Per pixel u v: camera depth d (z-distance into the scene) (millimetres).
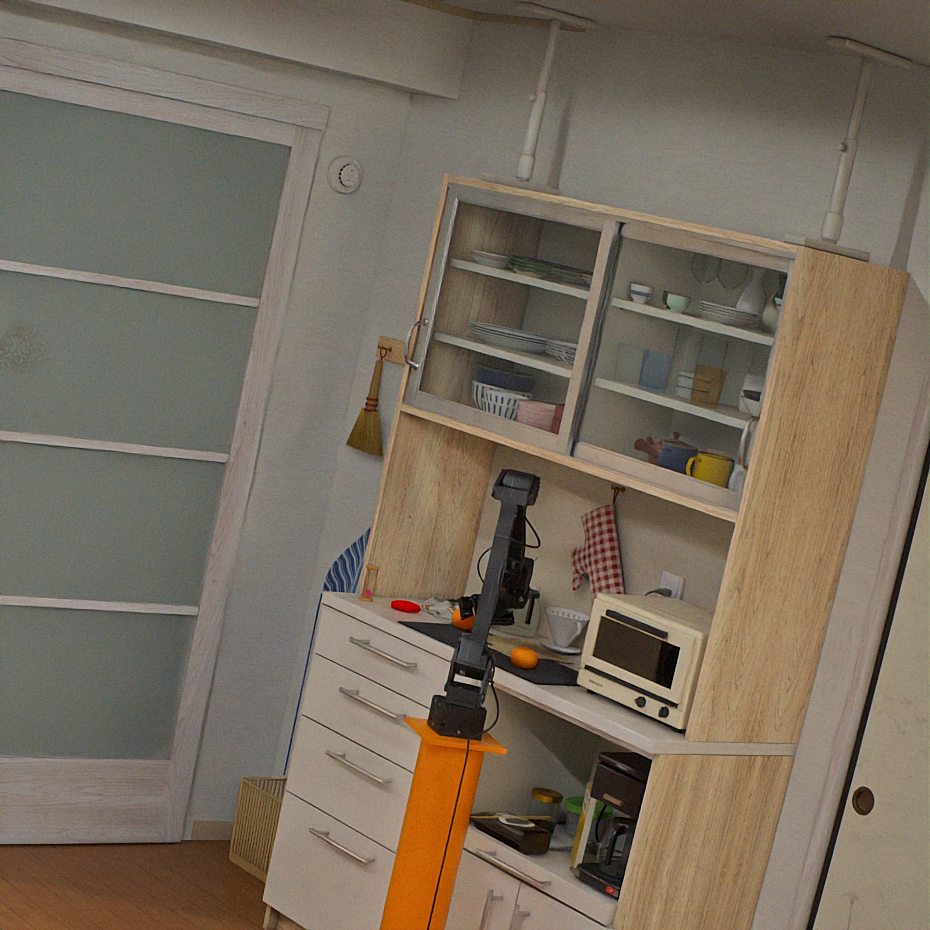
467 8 5905
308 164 6005
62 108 5554
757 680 4887
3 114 5466
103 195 5694
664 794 4819
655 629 4867
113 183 5700
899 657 4844
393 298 6218
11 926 5493
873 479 4881
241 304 6020
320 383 6288
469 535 5870
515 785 5390
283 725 6557
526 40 5811
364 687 5539
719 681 4816
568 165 5675
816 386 4731
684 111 5356
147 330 5888
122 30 5612
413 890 4903
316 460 6358
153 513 6065
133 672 6177
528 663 5173
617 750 5458
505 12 5788
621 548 5468
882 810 4868
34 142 5538
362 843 5526
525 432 5265
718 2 4499
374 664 5511
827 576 4924
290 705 6534
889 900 4843
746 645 4833
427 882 4896
